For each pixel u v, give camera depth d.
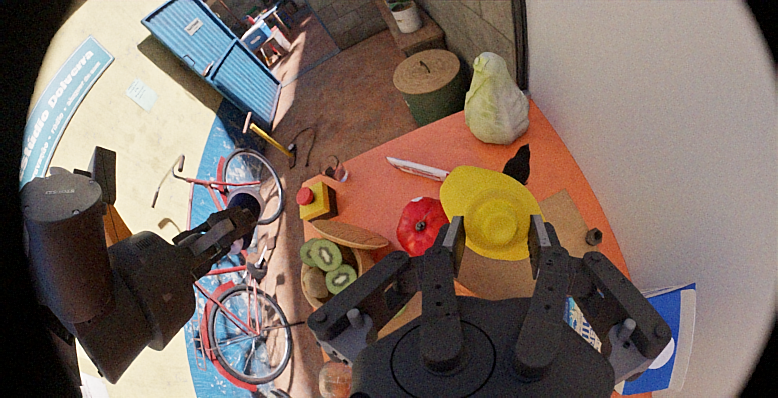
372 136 1.795
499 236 0.116
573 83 0.288
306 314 1.407
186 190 1.253
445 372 0.055
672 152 0.142
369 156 0.555
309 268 0.424
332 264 0.371
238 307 1.347
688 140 0.113
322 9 2.031
